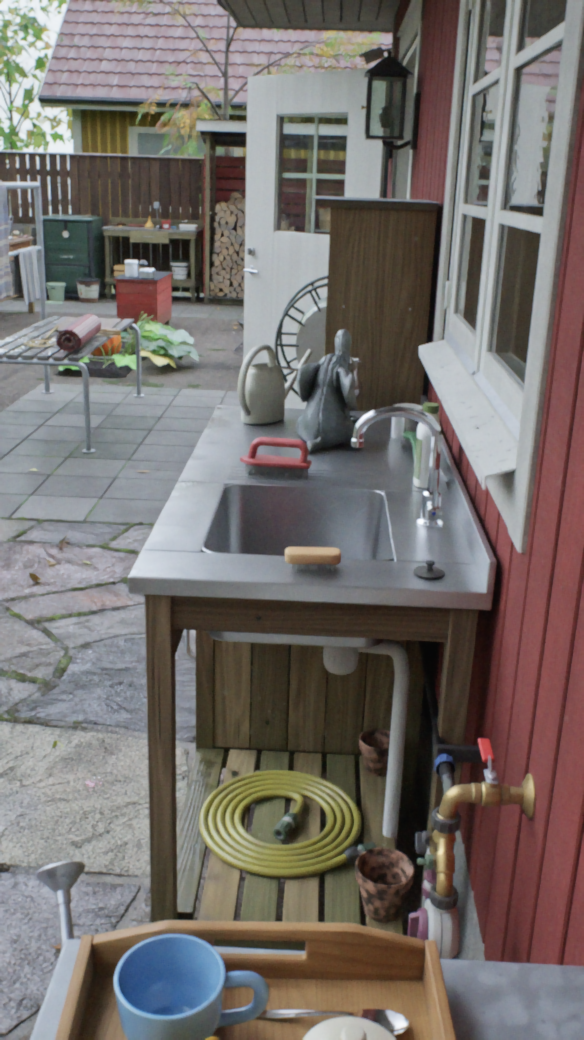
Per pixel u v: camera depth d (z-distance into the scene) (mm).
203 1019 744
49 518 4547
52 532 4376
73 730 2835
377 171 4892
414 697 2391
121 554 4156
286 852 2060
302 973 853
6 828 2401
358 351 2840
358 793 2588
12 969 1980
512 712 1487
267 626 1659
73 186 12678
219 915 1902
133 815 2467
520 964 891
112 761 2692
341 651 1979
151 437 6006
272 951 896
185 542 1773
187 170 12563
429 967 826
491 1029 821
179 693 3054
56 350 5630
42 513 4610
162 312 10050
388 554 1852
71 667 3192
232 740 2455
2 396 6959
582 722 1089
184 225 12214
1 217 5814
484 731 1703
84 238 12118
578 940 1069
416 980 857
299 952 896
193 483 2115
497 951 1504
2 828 2400
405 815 2512
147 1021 732
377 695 2399
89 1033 793
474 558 1729
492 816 1596
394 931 1877
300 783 2298
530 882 1306
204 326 10551
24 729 2831
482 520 1820
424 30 3575
